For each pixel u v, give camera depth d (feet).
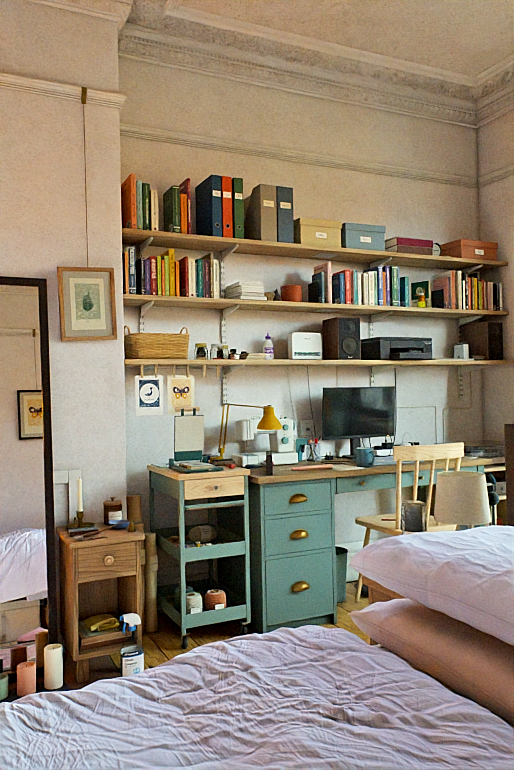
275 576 10.035
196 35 11.252
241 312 12.025
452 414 14.087
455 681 3.715
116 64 10.104
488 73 12.958
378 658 3.651
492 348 13.494
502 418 13.941
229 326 11.918
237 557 10.774
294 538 10.189
